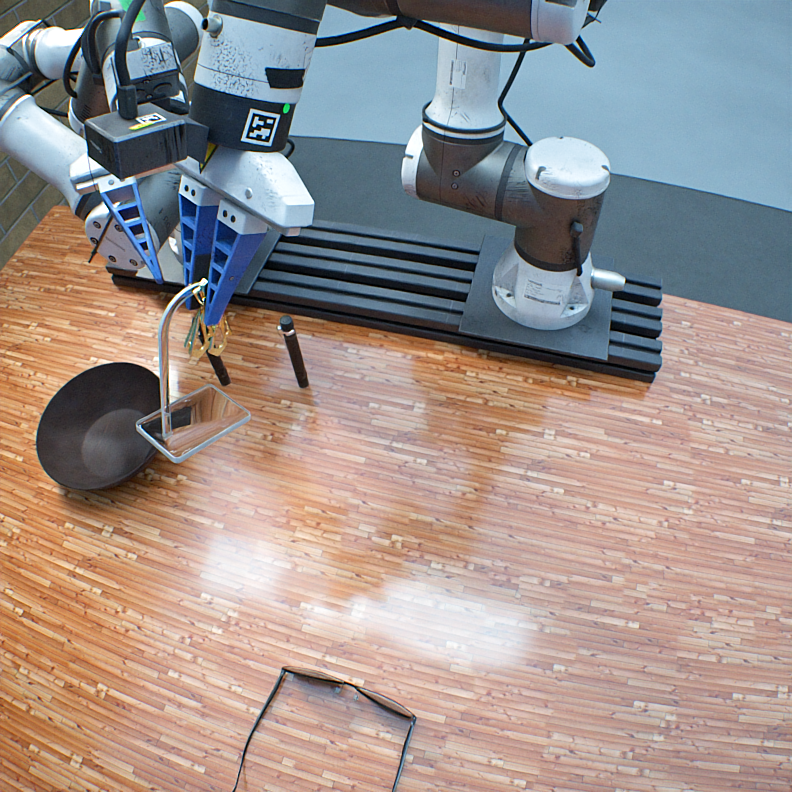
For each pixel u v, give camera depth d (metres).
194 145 0.309
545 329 0.725
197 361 0.781
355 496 0.666
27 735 0.516
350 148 2.312
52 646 0.573
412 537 0.637
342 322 0.802
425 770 0.504
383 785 0.497
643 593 0.587
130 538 0.645
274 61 0.293
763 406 0.704
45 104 1.330
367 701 0.543
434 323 0.753
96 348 0.803
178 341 0.802
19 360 0.799
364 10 0.354
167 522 0.655
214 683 0.555
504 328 0.729
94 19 0.367
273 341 0.793
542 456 0.683
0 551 0.635
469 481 0.670
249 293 0.802
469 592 0.600
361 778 0.502
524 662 0.557
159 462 0.698
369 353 0.775
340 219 2.067
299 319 0.812
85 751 0.511
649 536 0.622
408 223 2.039
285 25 0.284
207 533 0.647
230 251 0.354
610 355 0.710
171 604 0.602
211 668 0.564
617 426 0.700
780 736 0.488
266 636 0.582
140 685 0.553
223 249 0.358
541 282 0.681
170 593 0.609
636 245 1.947
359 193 2.144
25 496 0.677
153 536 0.646
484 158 0.613
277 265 0.827
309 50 0.307
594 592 0.592
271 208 0.317
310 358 0.775
